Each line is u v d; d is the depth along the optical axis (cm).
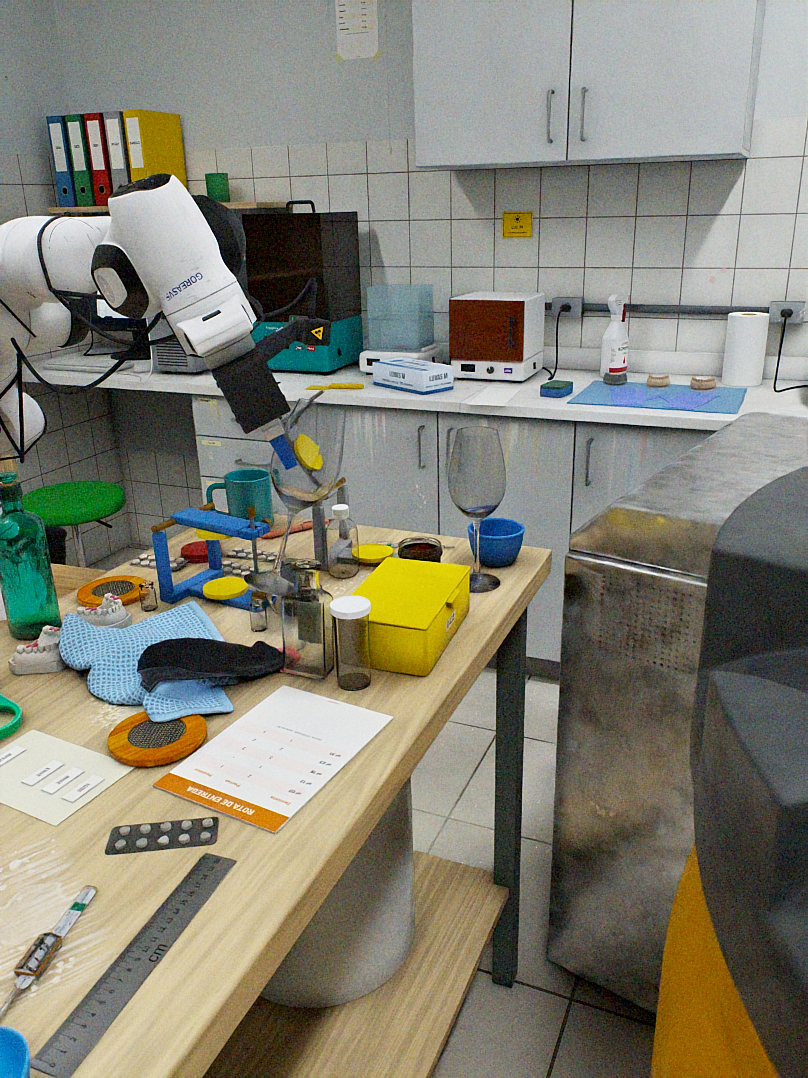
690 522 125.7
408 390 258.5
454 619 111.5
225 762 87.6
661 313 272.3
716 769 46.8
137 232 88.9
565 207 272.9
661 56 221.3
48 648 105.4
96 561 374.2
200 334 88.3
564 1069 150.8
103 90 323.7
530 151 241.2
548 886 191.1
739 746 42.9
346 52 283.9
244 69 299.6
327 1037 130.7
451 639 111.7
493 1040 156.3
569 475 241.6
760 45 235.9
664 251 265.9
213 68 303.9
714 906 49.6
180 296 91.2
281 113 299.7
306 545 143.9
